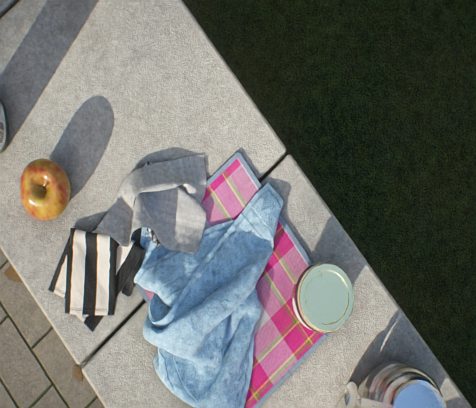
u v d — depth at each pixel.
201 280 0.925
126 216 0.979
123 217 0.978
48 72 1.006
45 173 0.925
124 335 0.963
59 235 0.979
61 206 0.941
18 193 0.986
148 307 0.967
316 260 0.974
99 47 1.010
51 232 0.979
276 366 0.953
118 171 0.989
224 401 0.927
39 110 0.999
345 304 0.836
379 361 0.958
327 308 0.835
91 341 0.962
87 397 1.754
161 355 0.928
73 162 0.991
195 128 0.996
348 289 0.837
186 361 0.947
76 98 1.001
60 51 1.009
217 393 0.923
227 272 0.938
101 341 0.965
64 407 1.751
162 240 0.954
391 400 0.817
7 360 1.765
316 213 0.982
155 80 1.004
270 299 0.963
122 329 0.964
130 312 0.971
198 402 0.930
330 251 0.976
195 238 0.961
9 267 1.790
